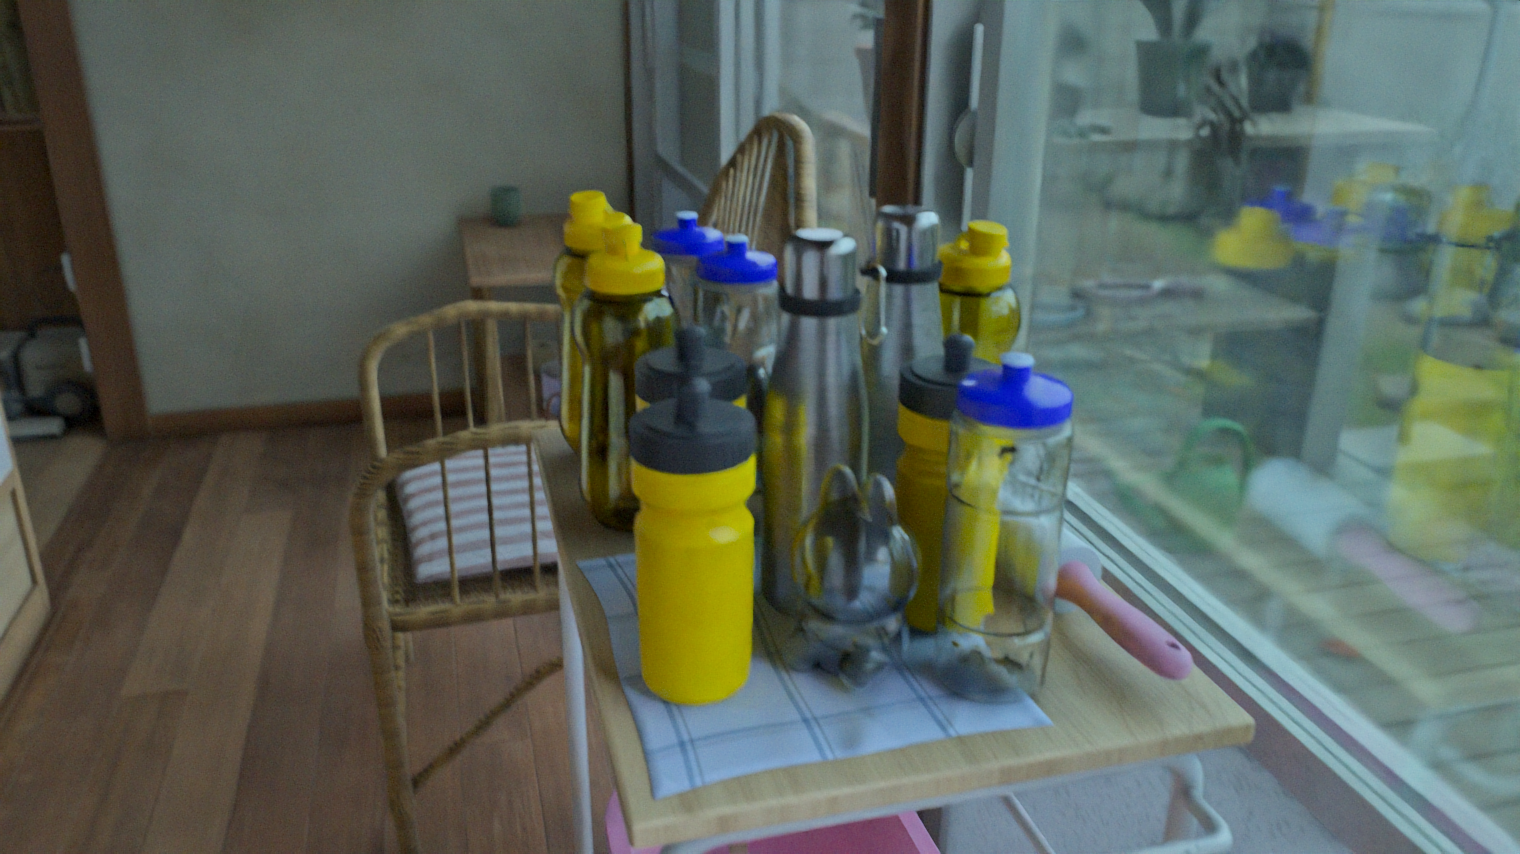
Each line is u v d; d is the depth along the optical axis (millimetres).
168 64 2695
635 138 2997
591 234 993
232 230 2854
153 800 1712
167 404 2957
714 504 674
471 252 2586
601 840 1643
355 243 2937
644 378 765
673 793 656
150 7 2647
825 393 762
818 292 746
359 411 3077
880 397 847
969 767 681
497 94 2899
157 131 2737
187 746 1828
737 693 744
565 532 949
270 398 3017
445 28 2817
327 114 2817
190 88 2724
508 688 1979
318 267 2934
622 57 2943
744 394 789
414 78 2838
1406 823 699
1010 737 706
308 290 2947
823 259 739
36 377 3004
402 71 2826
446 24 2814
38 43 2606
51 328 3192
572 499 1006
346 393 3062
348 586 2290
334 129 2832
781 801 653
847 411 770
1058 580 820
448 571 1528
